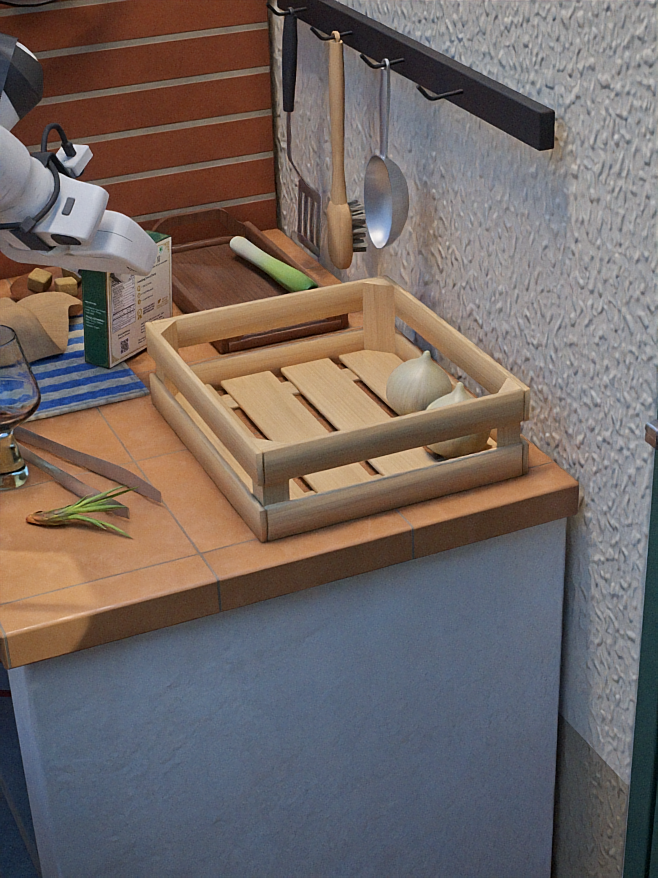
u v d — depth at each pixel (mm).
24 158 1666
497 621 1744
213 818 1674
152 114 2184
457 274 1870
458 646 1732
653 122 1444
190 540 1587
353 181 2086
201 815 1665
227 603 1543
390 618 1672
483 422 1648
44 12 2057
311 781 1716
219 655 1590
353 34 1915
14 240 1730
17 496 1662
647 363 1541
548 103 1603
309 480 1668
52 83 2101
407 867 1839
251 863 1725
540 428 1767
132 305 1923
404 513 1633
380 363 1913
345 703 1692
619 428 1614
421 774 1787
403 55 1805
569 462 1724
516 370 1789
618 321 1573
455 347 1782
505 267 1760
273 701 1646
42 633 1461
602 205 1553
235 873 1720
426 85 1770
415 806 1804
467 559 1687
